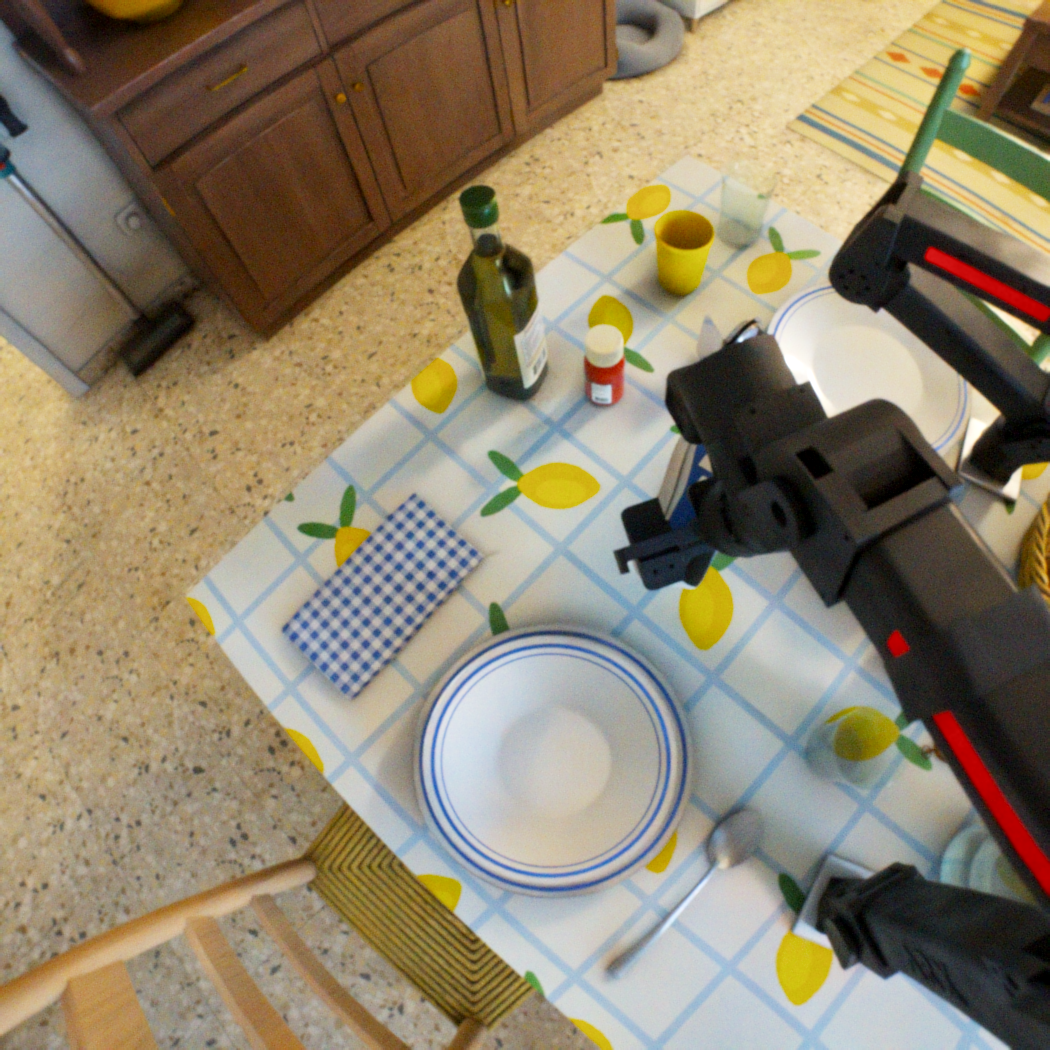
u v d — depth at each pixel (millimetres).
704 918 522
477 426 753
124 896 1204
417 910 801
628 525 460
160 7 1049
